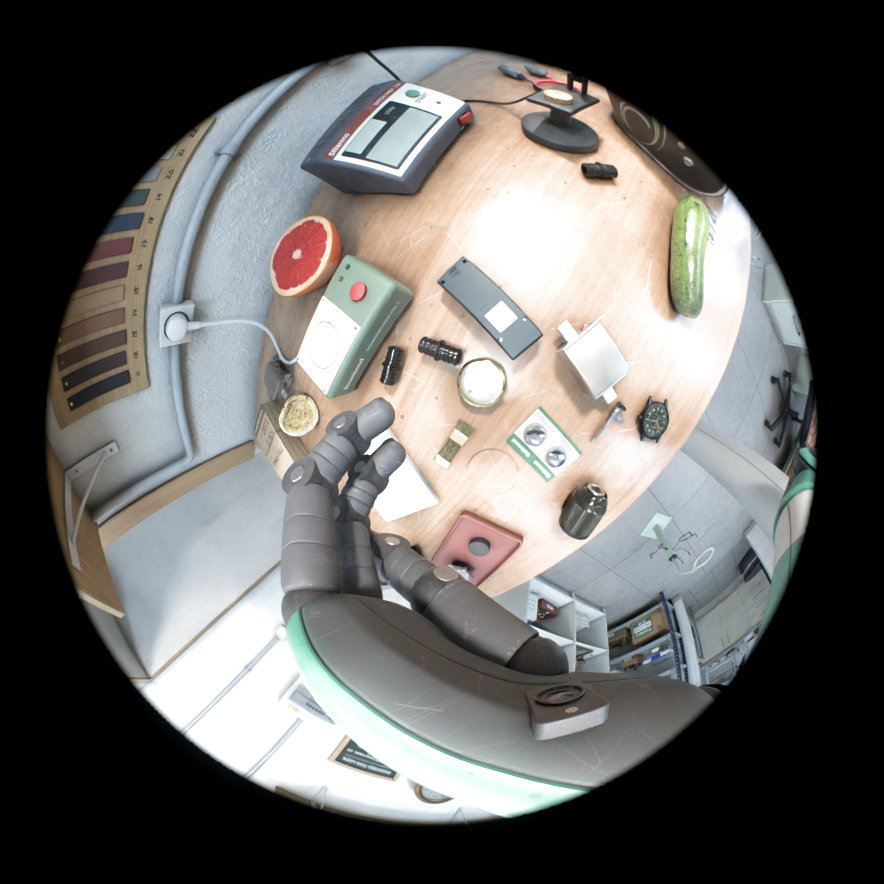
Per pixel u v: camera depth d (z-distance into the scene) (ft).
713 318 0.224
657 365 0.418
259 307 0.880
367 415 0.369
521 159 0.294
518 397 0.647
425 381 0.745
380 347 0.762
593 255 0.389
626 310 0.412
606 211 0.287
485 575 0.947
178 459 0.776
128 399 0.316
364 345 0.650
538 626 4.080
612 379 0.435
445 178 0.423
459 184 0.424
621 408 0.485
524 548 0.827
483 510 0.836
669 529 2.621
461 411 0.734
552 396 0.604
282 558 0.200
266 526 3.493
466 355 0.663
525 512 0.769
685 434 0.420
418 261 0.597
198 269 0.397
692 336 0.310
